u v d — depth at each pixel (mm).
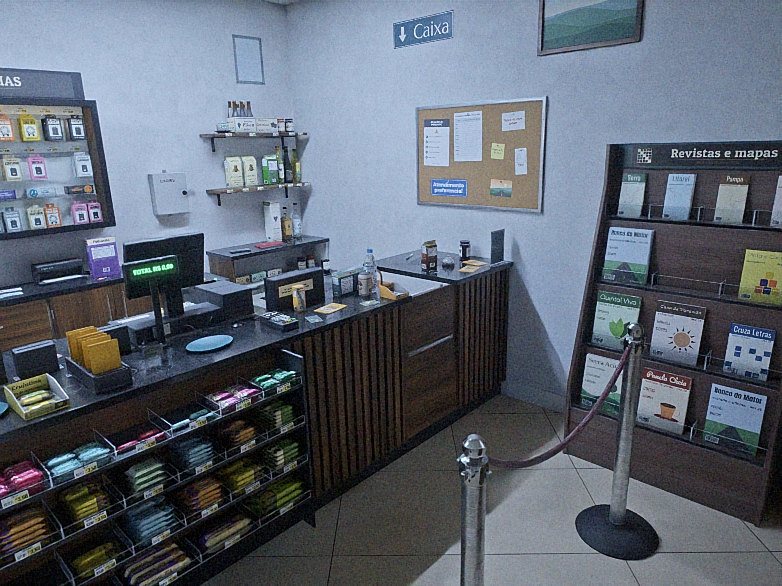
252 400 1943
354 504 2587
